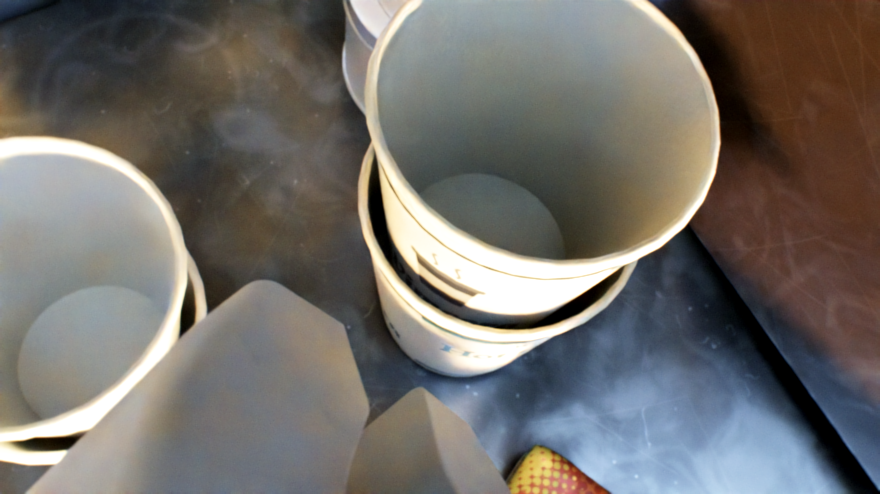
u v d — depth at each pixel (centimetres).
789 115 25.4
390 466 13.3
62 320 25.7
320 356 11.8
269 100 33.9
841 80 23.1
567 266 17.0
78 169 21.1
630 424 30.7
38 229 23.0
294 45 35.1
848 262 25.9
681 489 30.0
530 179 27.3
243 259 31.2
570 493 26.8
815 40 23.3
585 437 30.3
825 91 23.7
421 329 24.3
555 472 27.0
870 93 22.4
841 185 24.8
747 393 31.8
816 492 30.7
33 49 33.4
